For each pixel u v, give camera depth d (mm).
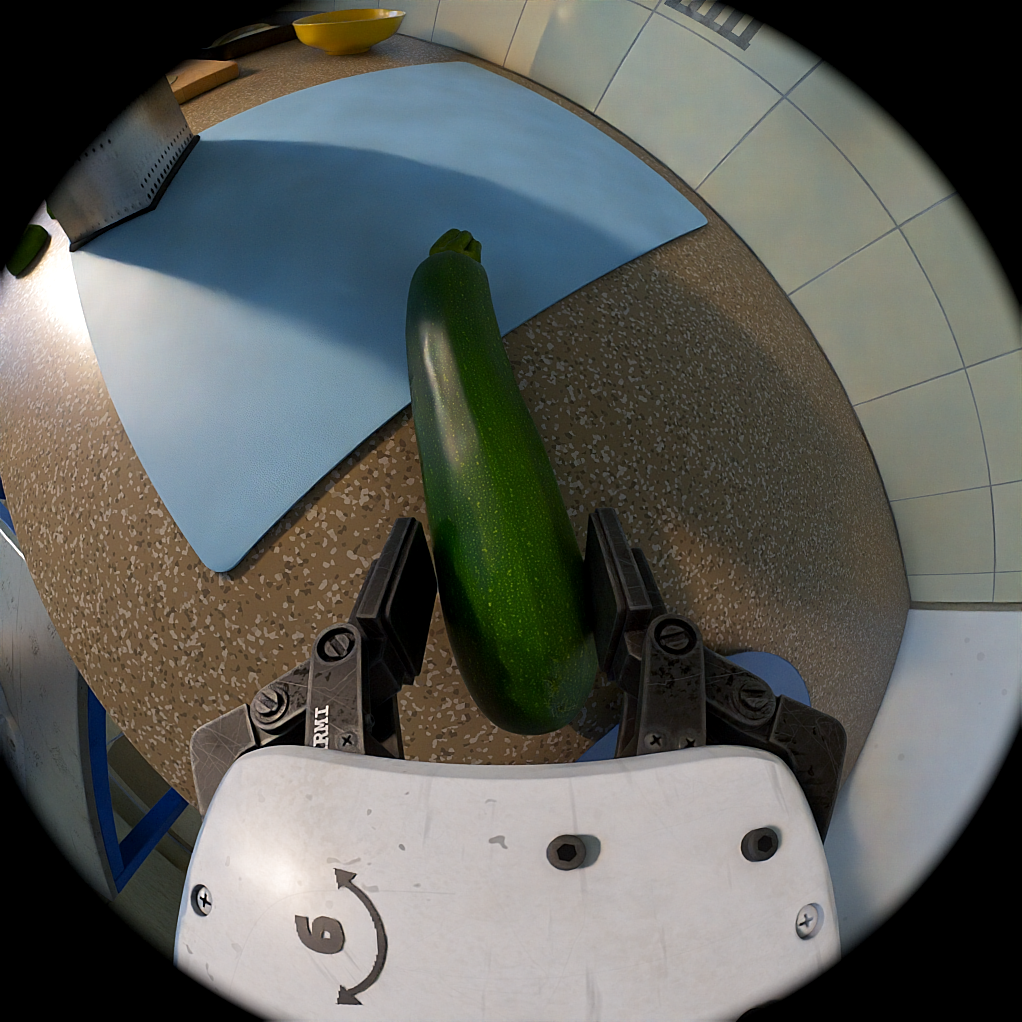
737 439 190
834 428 241
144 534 102
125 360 99
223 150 114
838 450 239
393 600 77
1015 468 101
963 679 163
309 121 133
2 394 62
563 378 159
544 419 154
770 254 231
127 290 98
